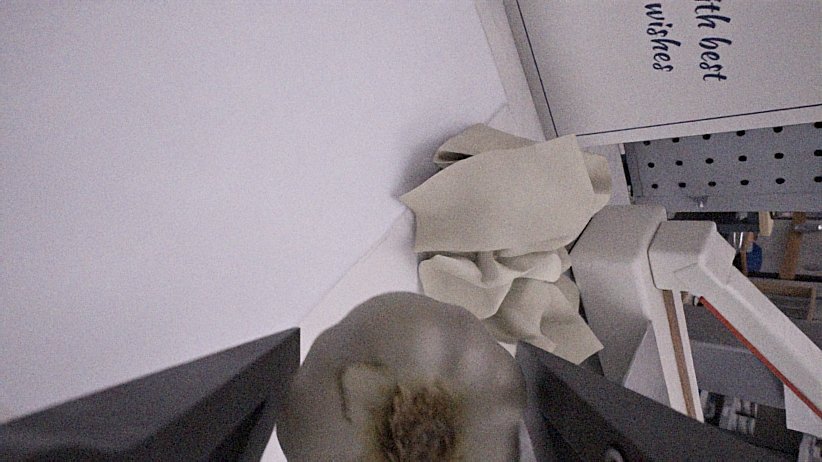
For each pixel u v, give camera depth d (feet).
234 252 0.616
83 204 0.497
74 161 0.490
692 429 0.218
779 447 7.872
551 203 0.766
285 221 0.669
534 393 0.313
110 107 0.511
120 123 0.518
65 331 0.490
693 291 1.161
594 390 0.259
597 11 0.941
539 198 0.766
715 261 1.135
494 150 0.849
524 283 0.910
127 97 0.522
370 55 0.771
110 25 0.509
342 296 0.749
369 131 0.776
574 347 0.991
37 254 0.472
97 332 0.510
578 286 1.309
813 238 14.175
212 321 0.599
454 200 0.815
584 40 0.990
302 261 0.692
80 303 0.498
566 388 0.266
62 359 0.490
